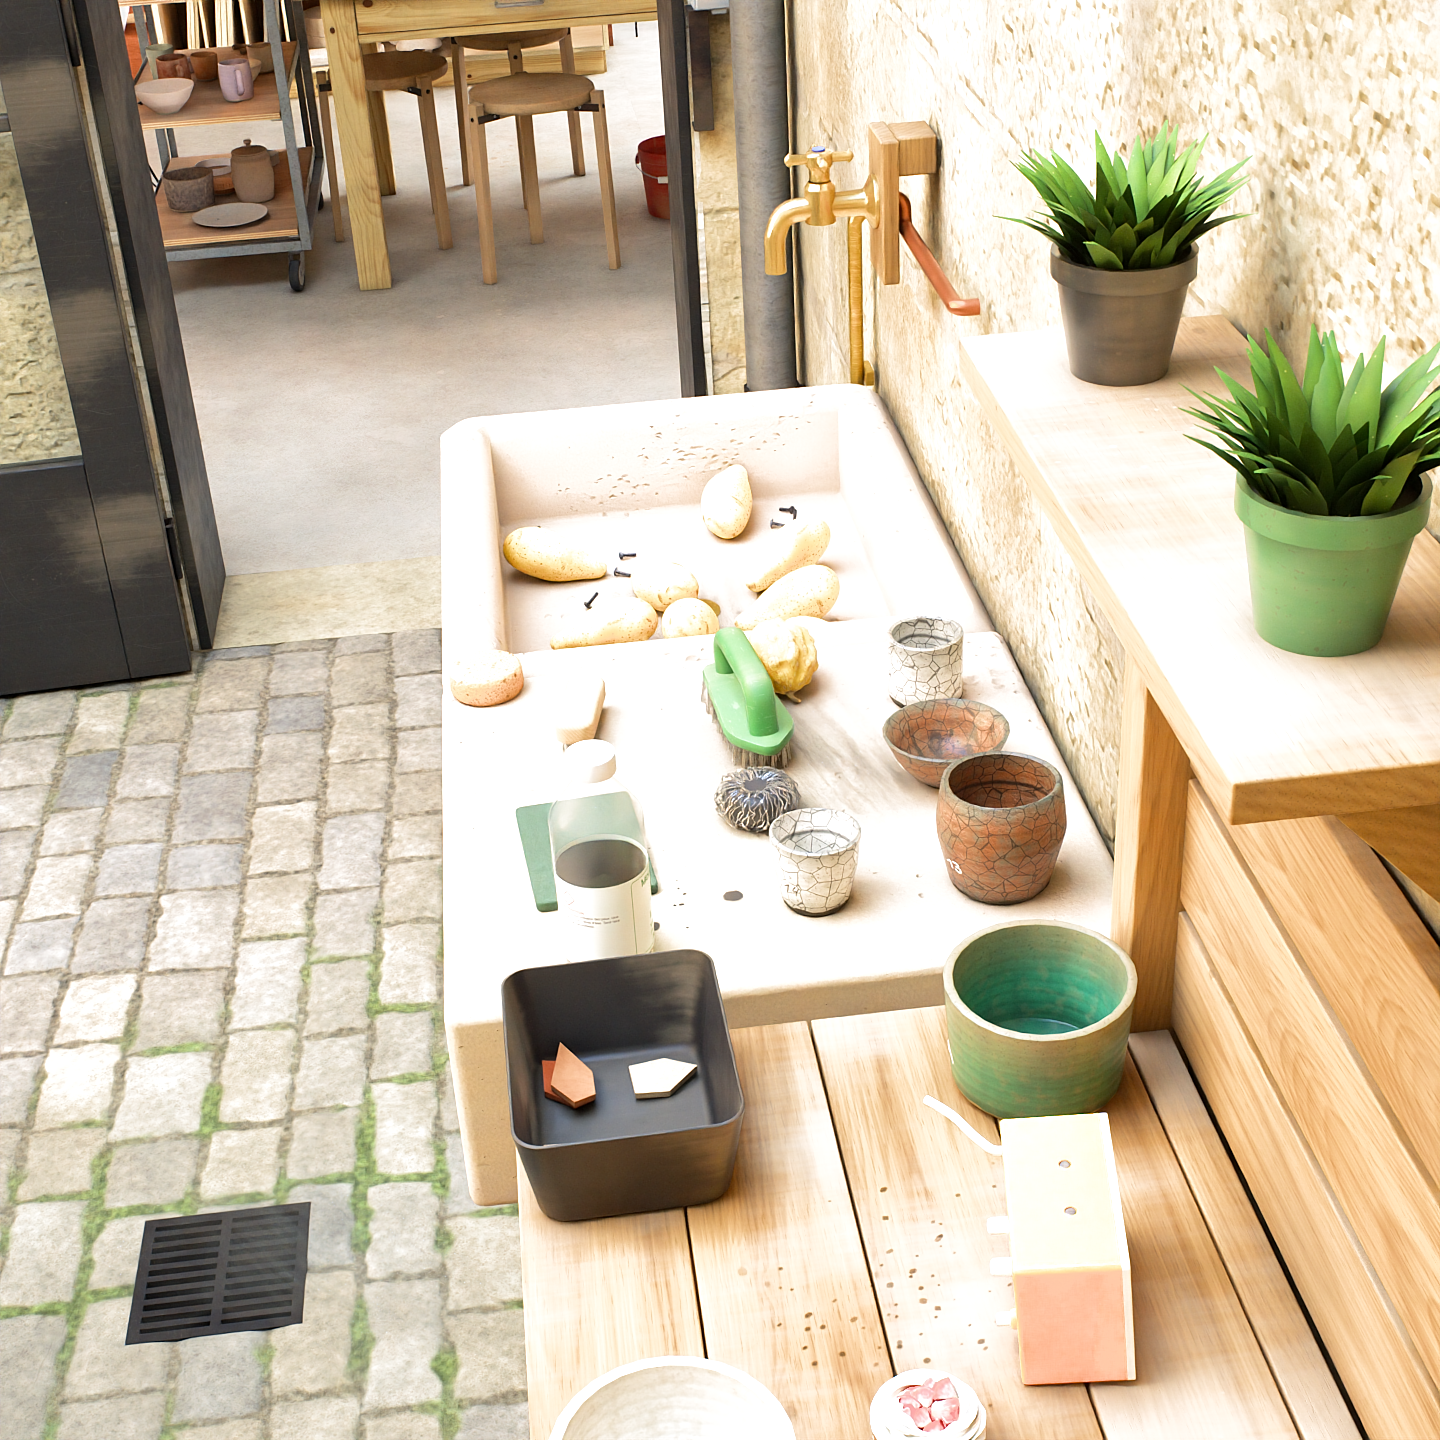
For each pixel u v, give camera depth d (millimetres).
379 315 5327
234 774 3459
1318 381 949
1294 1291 1395
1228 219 1170
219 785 3430
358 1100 2746
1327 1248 1251
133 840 3309
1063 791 1660
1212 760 889
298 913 3111
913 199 2321
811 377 3307
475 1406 2303
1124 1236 1229
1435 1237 1085
